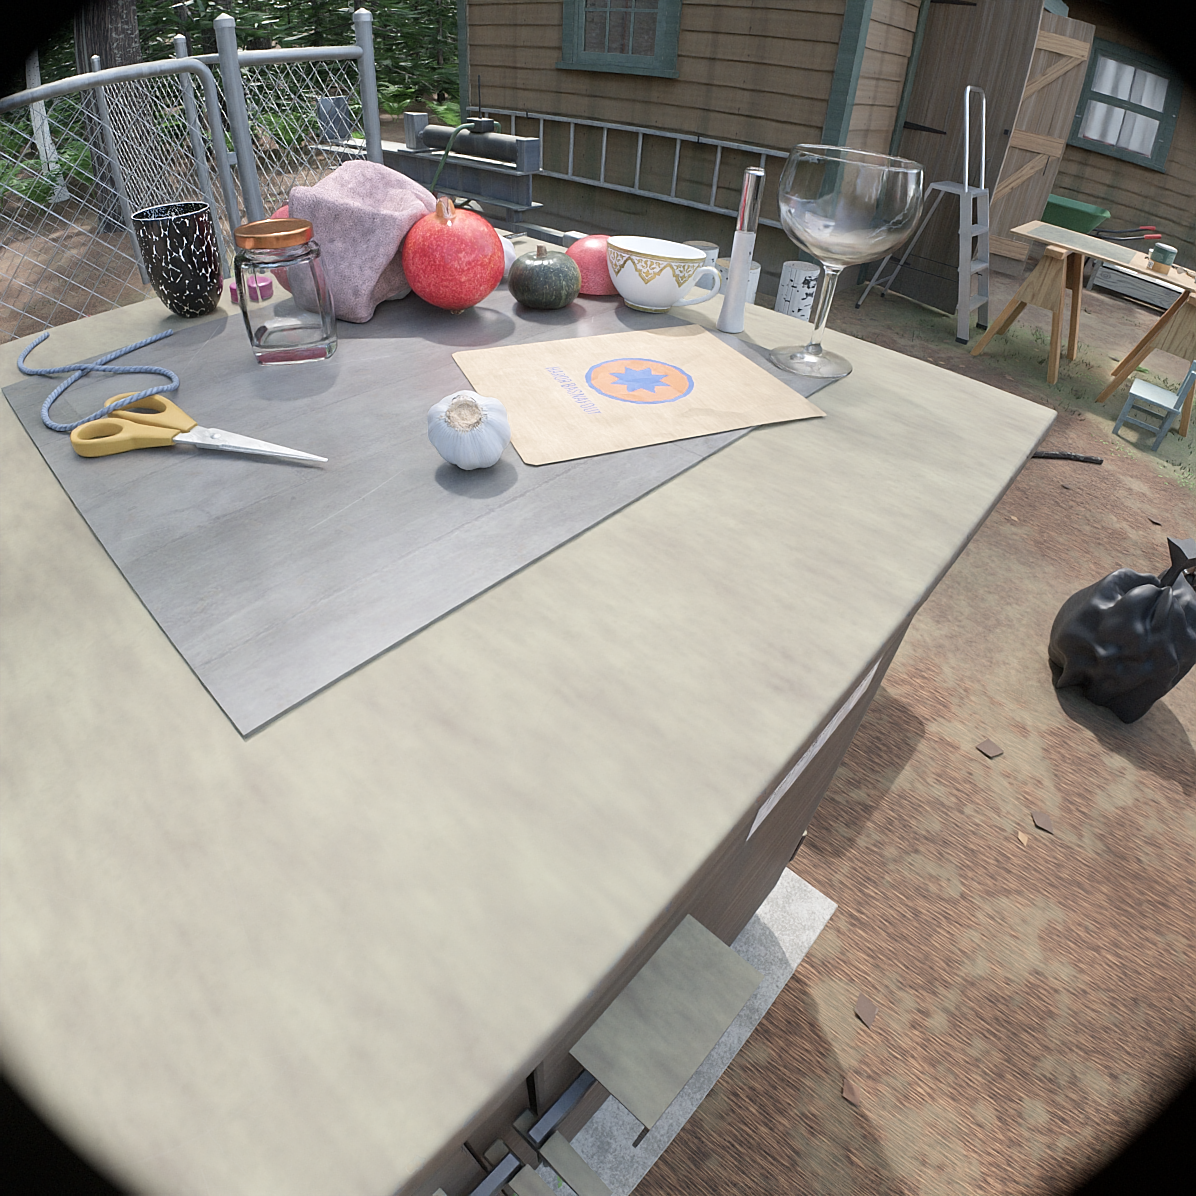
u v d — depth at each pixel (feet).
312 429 1.503
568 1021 0.656
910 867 4.322
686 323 2.142
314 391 1.650
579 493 1.356
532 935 0.711
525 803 0.833
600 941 0.710
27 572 1.102
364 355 1.830
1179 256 18.957
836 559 1.247
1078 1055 3.379
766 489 1.420
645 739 0.916
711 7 11.327
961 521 1.369
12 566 1.112
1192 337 9.158
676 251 2.262
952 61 11.242
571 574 1.174
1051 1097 3.213
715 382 1.793
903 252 13.671
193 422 1.448
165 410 1.472
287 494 1.302
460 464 1.346
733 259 1.997
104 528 1.194
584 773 0.870
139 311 2.107
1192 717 5.387
